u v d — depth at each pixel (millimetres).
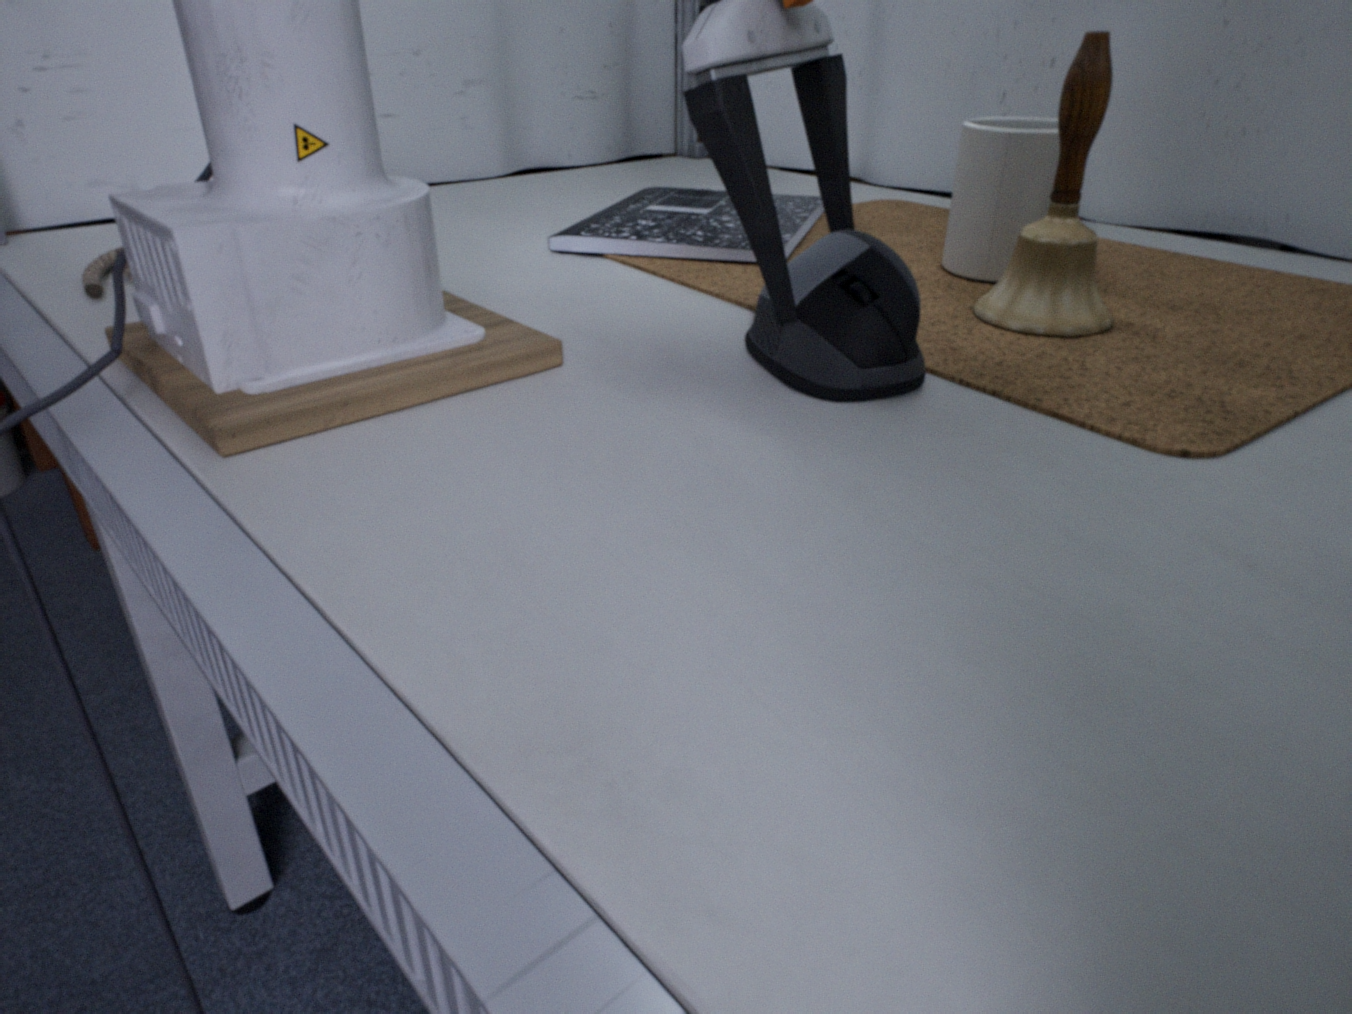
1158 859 217
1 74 748
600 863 215
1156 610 306
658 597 311
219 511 368
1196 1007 186
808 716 259
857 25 1006
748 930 199
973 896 208
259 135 420
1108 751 248
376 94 948
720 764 243
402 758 248
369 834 226
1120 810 230
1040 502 371
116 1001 1027
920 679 274
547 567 327
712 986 188
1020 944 197
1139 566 330
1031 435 429
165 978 1050
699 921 201
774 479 388
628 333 559
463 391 470
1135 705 264
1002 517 360
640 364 511
